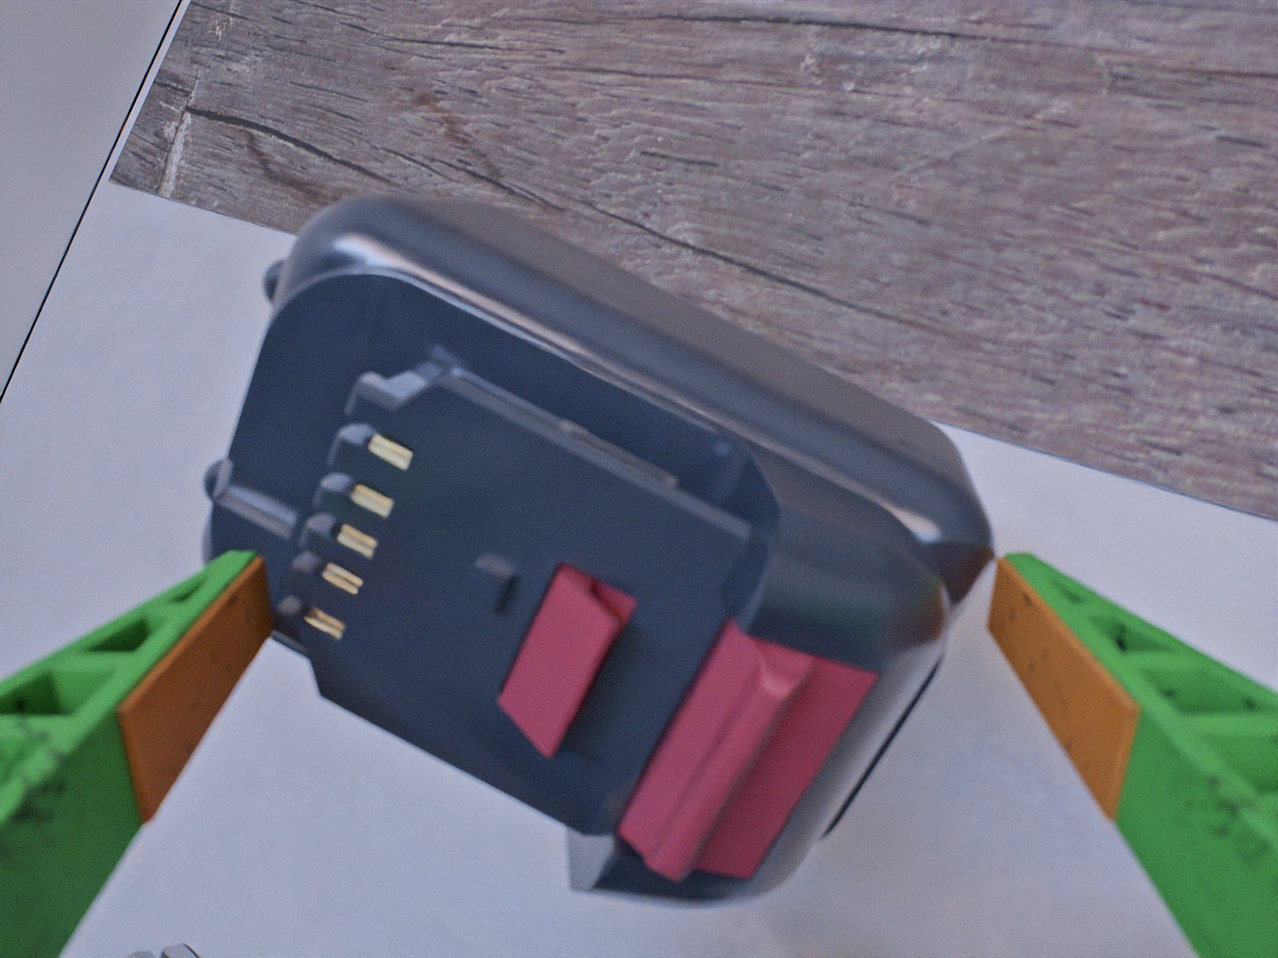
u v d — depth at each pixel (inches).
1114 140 9.24
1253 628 7.91
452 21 14.00
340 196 14.22
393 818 11.36
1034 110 9.68
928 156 10.09
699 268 11.06
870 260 10.12
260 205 15.05
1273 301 8.30
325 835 11.76
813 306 10.30
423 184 13.47
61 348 16.89
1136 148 9.13
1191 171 8.86
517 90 13.06
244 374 14.45
